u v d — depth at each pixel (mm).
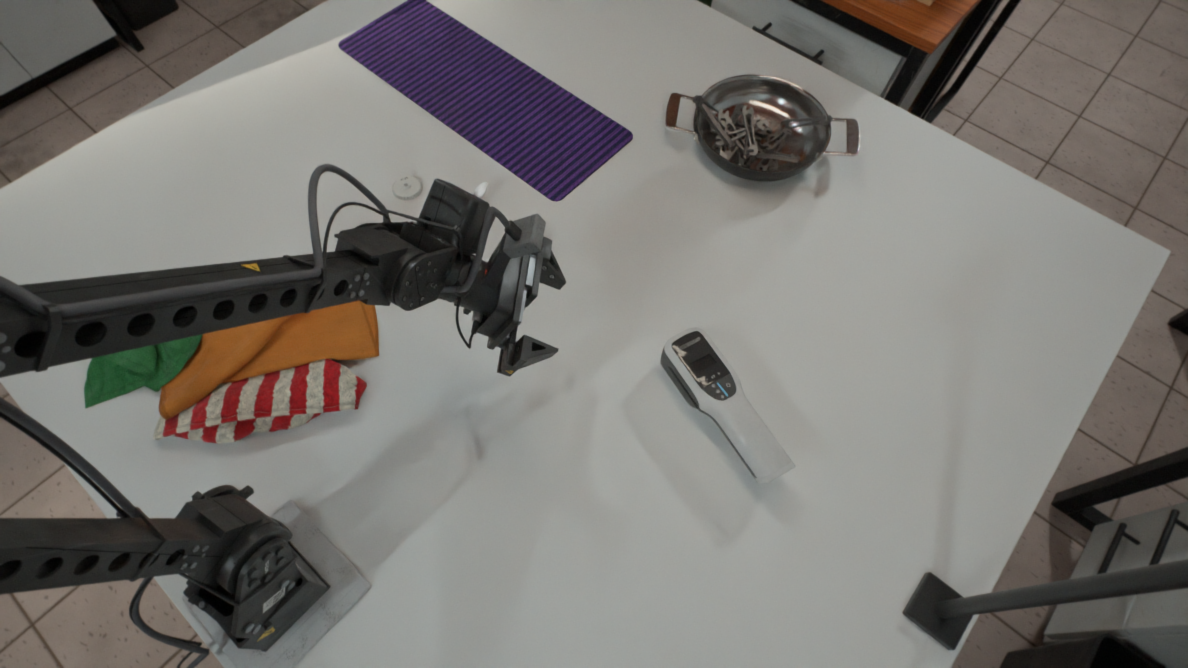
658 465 789
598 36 1170
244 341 820
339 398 798
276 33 1160
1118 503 1589
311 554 724
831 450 801
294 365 814
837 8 1186
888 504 770
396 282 557
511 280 675
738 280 920
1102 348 877
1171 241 1977
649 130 1059
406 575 724
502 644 692
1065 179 2092
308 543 729
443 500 764
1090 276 933
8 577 367
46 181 988
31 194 975
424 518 754
